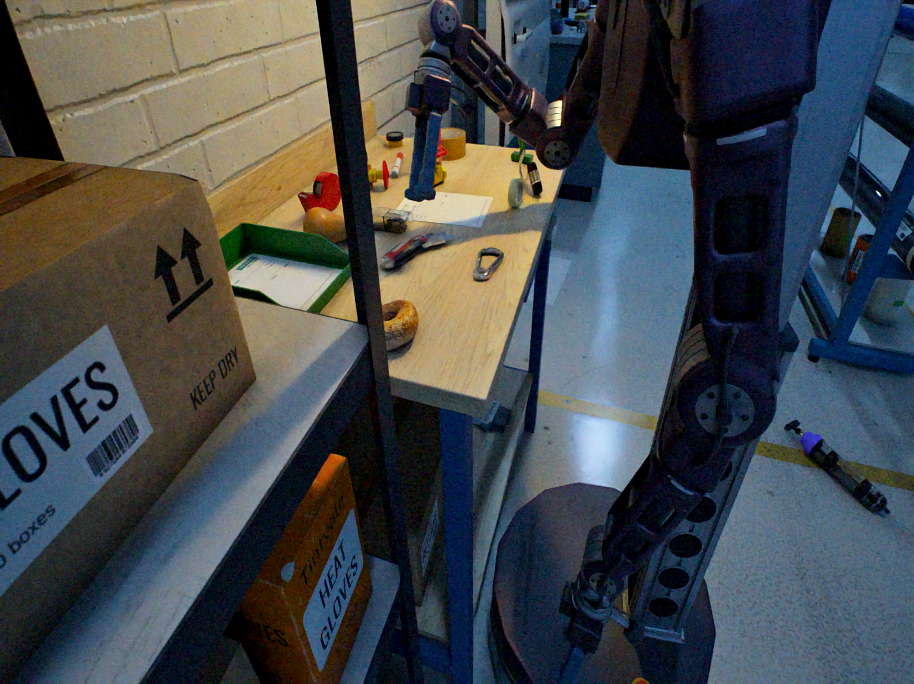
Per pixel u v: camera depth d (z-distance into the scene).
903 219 1.881
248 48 0.945
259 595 0.502
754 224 0.399
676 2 0.343
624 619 0.732
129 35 0.709
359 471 1.113
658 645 1.005
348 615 0.663
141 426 0.357
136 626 0.309
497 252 0.894
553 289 2.569
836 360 2.118
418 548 1.009
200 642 0.329
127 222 0.327
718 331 0.439
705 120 0.359
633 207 3.365
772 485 1.629
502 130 1.847
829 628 1.281
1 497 0.268
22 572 0.283
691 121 0.368
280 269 0.859
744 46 0.333
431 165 0.836
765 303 0.411
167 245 0.362
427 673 1.214
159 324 0.363
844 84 0.502
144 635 0.305
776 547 1.459
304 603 0.532
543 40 2.342
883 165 4.028
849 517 1.532
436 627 1.056
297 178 1.132
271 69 1.018
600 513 1.245
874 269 1.856
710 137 0.373
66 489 0.305
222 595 0.346
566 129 0.929
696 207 0.403
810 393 1.962
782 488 1.619
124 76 0.711
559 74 3.086
